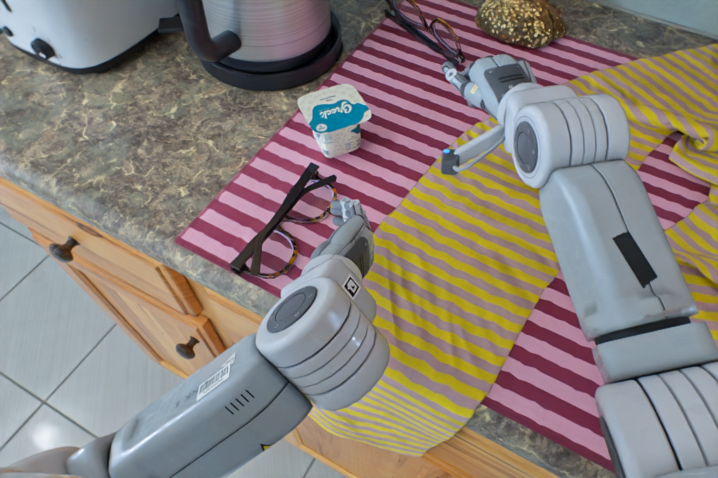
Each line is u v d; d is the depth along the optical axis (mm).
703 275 471
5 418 1263
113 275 718
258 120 574
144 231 488
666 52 663
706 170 528
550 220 337
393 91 606
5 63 616
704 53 661
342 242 368
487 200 515
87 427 1257
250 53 569
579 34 680
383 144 557
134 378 1327
